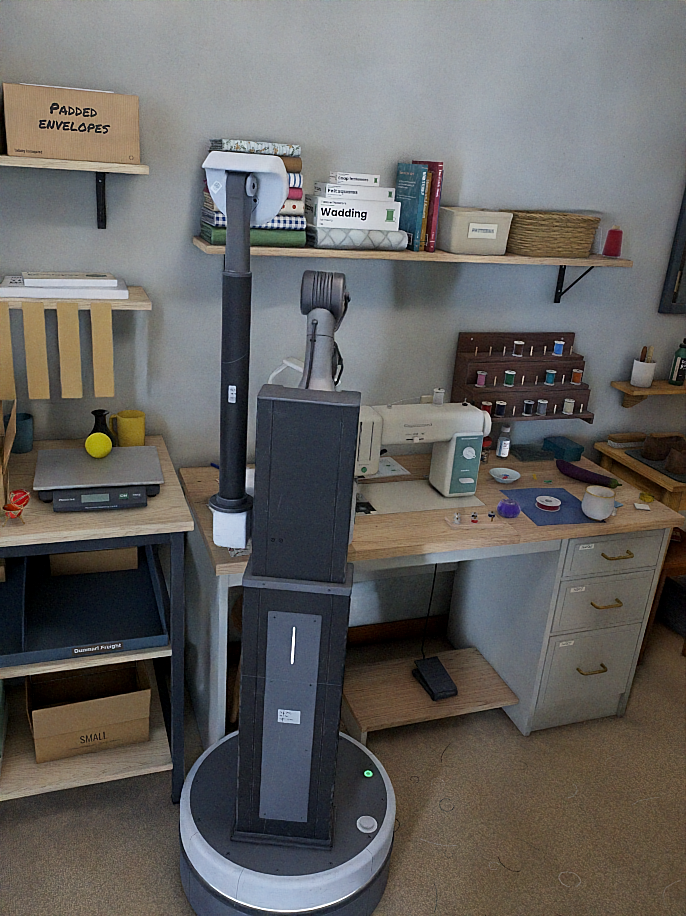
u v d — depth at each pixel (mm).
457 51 2190
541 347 2626
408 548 1993
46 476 1851
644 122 2463
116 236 2071
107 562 2224
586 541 2228
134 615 2035
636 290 2686
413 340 2473
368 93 2151
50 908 1785
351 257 2078
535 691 2389
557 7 2238
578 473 2479
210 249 1949
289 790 1657
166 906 1811
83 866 1895
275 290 2267
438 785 2228
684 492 2555
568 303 2614
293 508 1438
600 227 2444
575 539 2211
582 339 2686
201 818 1758
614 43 2335
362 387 2474
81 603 2070
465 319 2507
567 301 2610
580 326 2664
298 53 2055
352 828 1762
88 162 1770
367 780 1902
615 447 2801
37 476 1847
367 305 2378
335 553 1467
